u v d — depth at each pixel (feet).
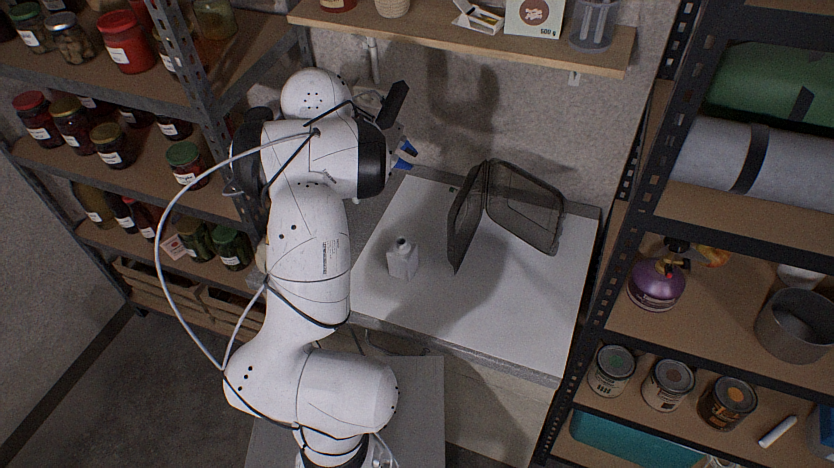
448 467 6.092
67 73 4.001
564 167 4.621
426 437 3.461
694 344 3.629
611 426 5.213
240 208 4.381
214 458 6.274
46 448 6.440
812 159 2.584
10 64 4.120
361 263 4.484
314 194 2.155
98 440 6.475
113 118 5.588
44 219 5.978
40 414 6.582
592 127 4.225
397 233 4.681
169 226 6.254
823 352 3.372
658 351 3.692
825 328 3.553
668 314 3.787
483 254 4.488
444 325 4.063
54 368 6.604
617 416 4.580
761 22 1.985
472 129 4.693
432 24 3.666
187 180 4.689
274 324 2.296
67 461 6.328
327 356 2.487
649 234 4.265
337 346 4.998
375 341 4.604
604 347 4.573
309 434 2.724
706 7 2.012
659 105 3.440
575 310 4.097
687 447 4.897
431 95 4.587
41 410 6.580
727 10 1.998
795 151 2.609
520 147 4.640
